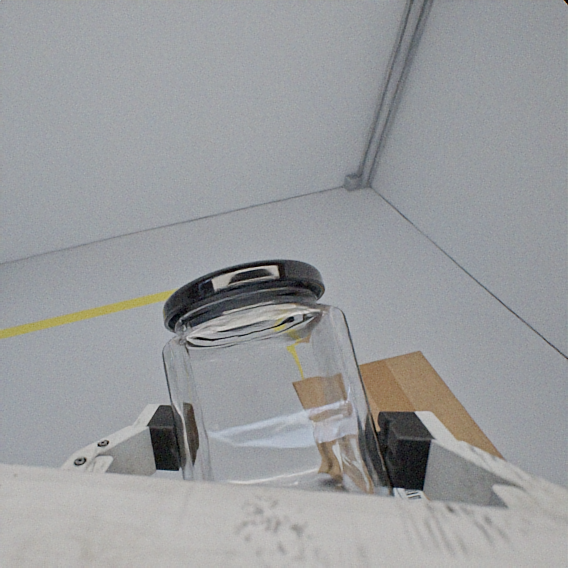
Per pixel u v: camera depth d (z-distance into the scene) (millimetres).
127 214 737
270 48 558
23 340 604
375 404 448
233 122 635
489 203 517
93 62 524
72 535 57
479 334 501
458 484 81
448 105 548
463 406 437
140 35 511
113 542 55
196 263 681
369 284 591
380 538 51
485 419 424
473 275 571
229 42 540
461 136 537
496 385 450
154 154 649
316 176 762
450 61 529
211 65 558
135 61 533
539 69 420
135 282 666
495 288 538
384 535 52
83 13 481
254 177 732
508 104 463
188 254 702
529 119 443
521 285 498
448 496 84
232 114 623
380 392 458
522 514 54
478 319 518
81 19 485
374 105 667
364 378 474
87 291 667
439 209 608
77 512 62
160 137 628
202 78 570
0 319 646
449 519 54
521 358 470
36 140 589
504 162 483
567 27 379
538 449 396
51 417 498
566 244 433
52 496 66
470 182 539
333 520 55
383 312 548
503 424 418
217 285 101
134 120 597
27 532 59
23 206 673
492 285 542
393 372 474
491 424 419
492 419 423
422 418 95
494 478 72
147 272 681
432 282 577
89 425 483
